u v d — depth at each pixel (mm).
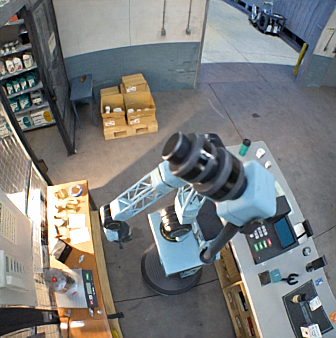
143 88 3411
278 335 1182
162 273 2051
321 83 4699
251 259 1557
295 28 6220
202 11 2893
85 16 2534
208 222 1101
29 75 2628
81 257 1499
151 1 2610
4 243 923
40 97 2976
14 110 2951
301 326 1194
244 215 550
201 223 1097
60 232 1620
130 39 3078
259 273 1486
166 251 1145
